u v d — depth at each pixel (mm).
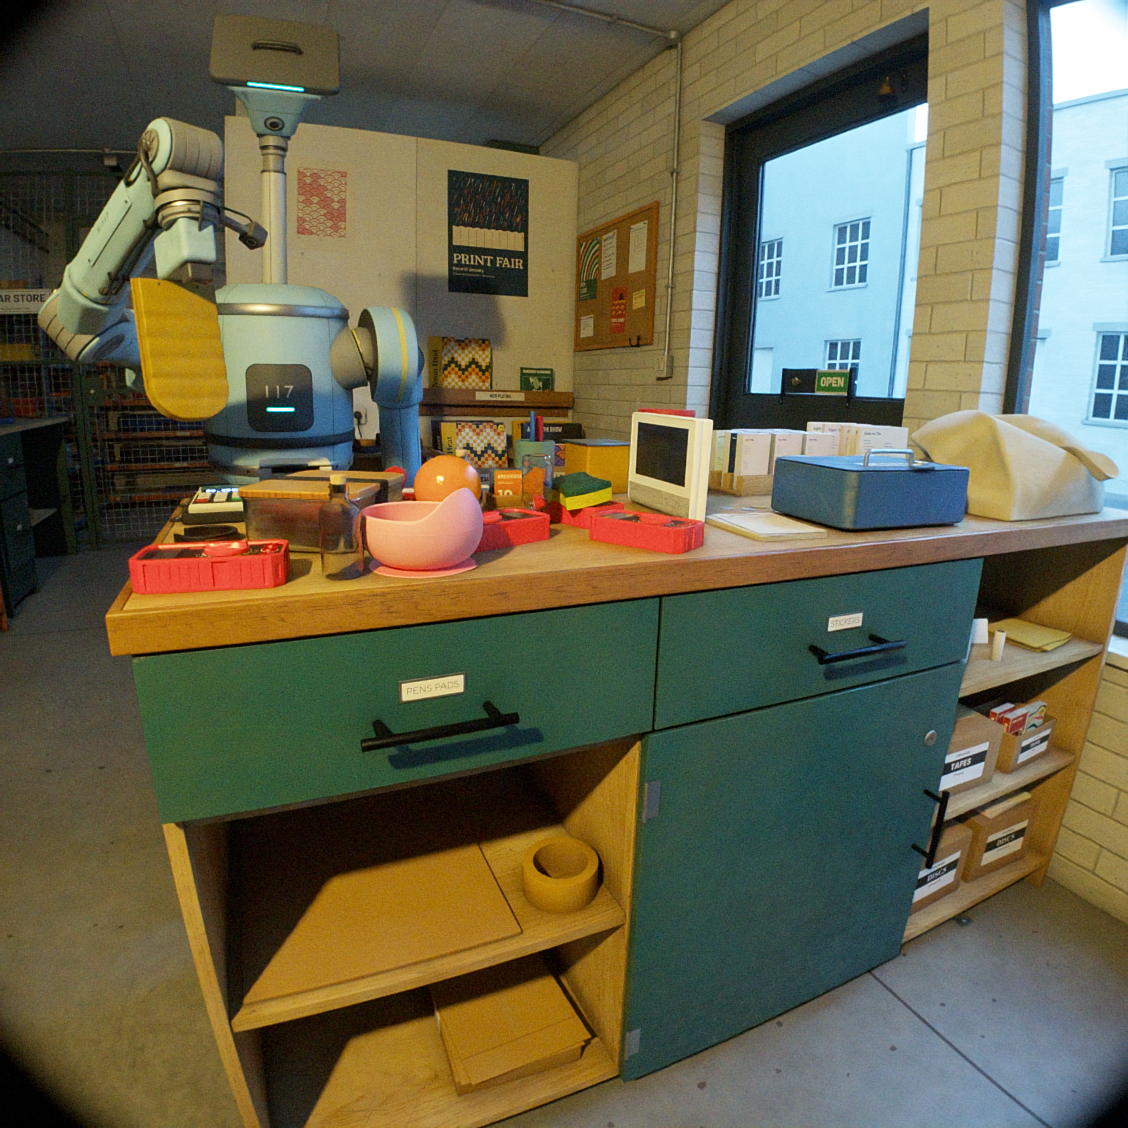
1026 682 1456
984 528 1006
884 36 1727
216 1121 872
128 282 804
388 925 827
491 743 703
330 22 2386
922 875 1234
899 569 916
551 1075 928
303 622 588
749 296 2571
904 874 1108
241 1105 691
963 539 955
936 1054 1031
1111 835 1331
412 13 2347
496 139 3739
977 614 1476
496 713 663
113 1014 1033
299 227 2942
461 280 3306
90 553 4117
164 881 1386
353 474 854
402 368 1424
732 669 824
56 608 3075
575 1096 975
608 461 1209
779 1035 1089
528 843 1013
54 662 2469
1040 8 1367
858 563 870
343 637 612
